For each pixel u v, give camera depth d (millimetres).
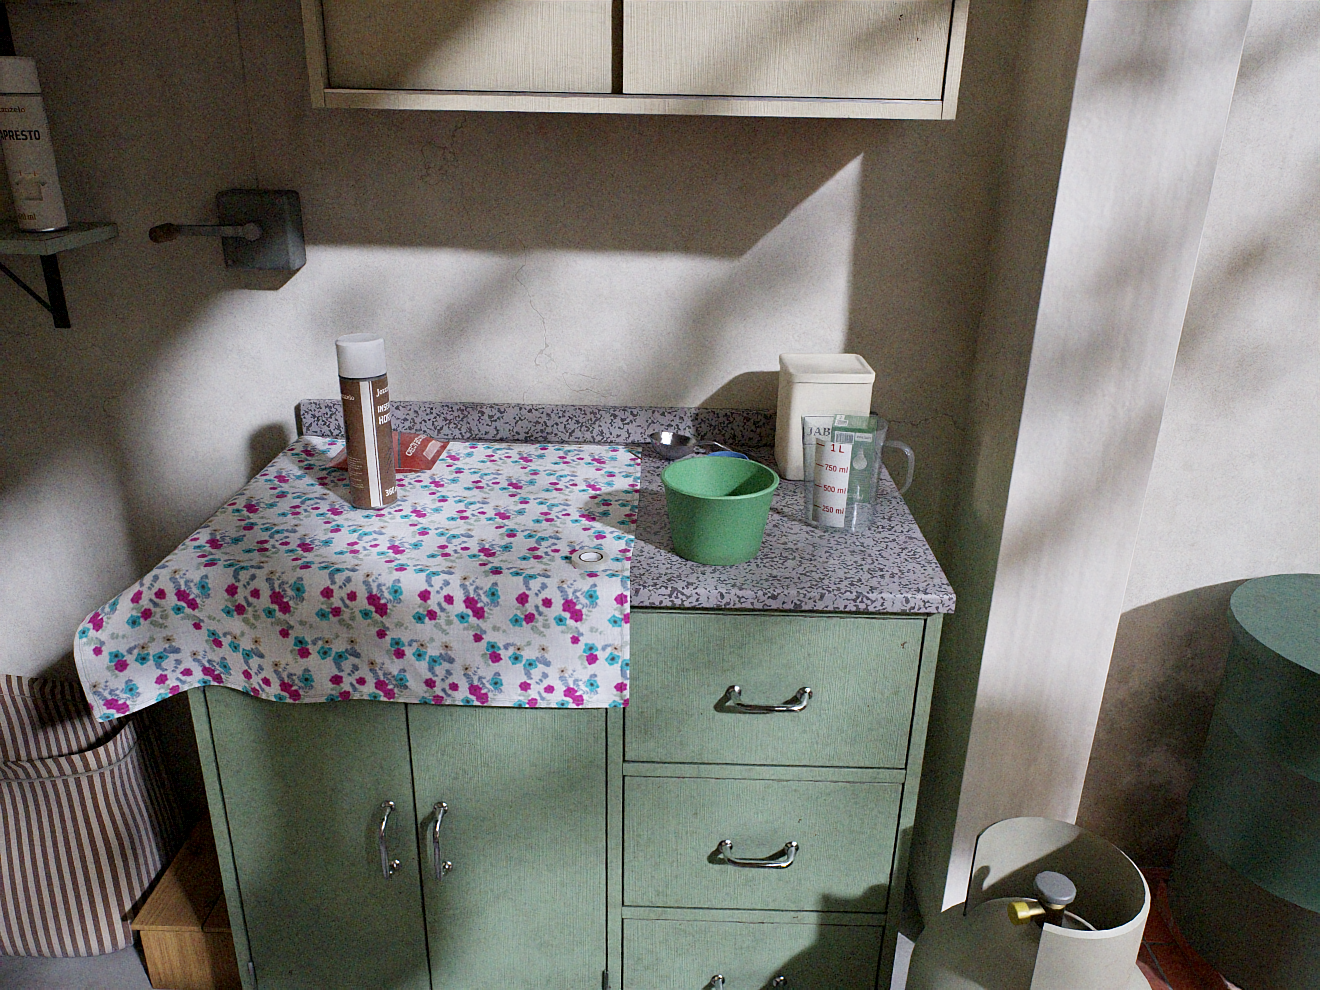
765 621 1248
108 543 1808
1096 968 1130
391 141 1542
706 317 1635
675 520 1264
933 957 1282
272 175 1564
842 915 1421
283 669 1231
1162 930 1883
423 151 1546
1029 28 1430
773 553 1302
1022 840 1309
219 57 1502
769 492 1236
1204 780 1722
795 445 1518
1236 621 1605
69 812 1677
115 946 1768
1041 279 1360
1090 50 1249
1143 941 1858
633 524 1375
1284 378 1655
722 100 1249
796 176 1550
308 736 1325
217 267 1619
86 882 1711
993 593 1535
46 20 1487
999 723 1622
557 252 1600
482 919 1438
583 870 1401
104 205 1586
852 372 1495
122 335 1664
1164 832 2005
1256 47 1470
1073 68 1267
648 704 1296
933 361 1655
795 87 1246
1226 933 1682
